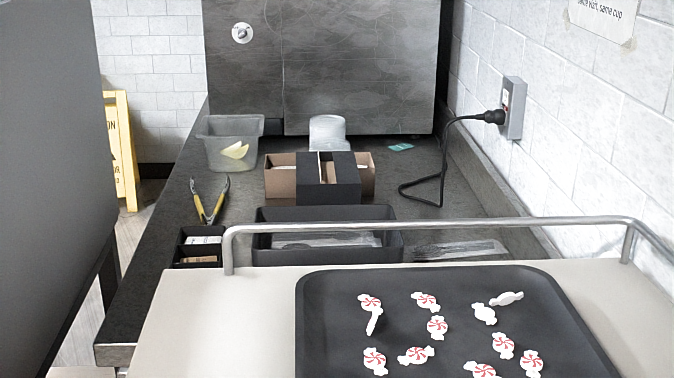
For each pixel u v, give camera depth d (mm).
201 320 675
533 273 711
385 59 1696
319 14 1638
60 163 1250
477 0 1543
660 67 763
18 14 1063
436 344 615
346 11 1639
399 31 1668
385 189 1487
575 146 1009
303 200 1222
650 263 793
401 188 1493
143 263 1171
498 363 590
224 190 1419
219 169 1590
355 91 1726
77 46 1363
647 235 726
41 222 1148
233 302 706
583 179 982
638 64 813
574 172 1014
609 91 893
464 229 1307
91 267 1447
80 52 1382
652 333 659
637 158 821
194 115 3593
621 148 862
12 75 1037
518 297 670
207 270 768
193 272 763
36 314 1113
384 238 1214
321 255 1039
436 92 1927
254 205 1402
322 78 1706
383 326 641
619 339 650
